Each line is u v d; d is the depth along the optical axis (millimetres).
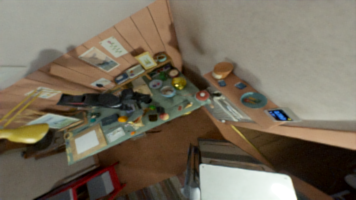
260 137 1193
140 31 578
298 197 859
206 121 1402
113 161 1547
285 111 314
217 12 324
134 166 1444
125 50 646
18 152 1037
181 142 1393
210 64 593
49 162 1165
